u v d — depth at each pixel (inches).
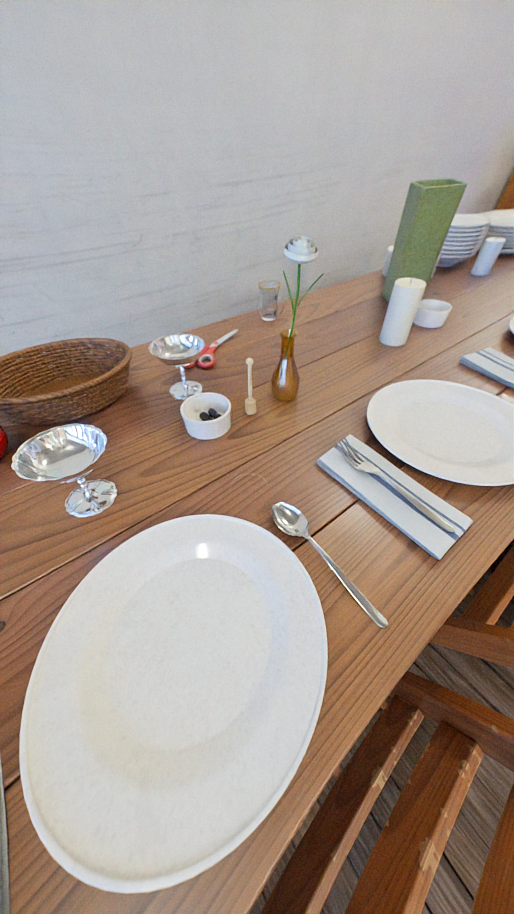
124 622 13.49
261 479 19.46
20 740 10.89
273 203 74.28
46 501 18.26
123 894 9.67
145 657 12.64
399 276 36.37
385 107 80.30
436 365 28.95
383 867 12.68
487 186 123.09
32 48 46.08
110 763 10.60
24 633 13.70
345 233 92.18
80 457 17.03
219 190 65.95
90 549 16.28
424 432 21.97
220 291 77.38
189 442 21.72
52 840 9.64
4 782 11.03
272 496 18.56
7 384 23.86
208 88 57.73
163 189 60.20
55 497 18.45
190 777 10.35
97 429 16.85
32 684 11.80
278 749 10.66
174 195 61.67
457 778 13.50
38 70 46.92
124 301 65.63
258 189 70.63
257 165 68.14
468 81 92.42
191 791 10.13
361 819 14.45
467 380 27.22
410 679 16.71
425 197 31.86
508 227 48.04
